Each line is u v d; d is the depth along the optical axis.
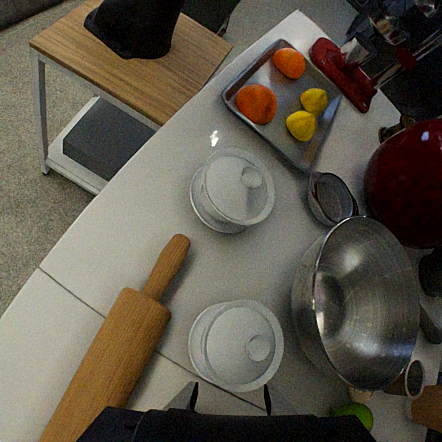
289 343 0.419
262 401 0.372
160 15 0.543
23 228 0.999
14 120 1.075
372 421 0.360
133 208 0.370
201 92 0.477
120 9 0.543
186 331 0.356
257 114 0.489
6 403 0.237
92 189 1.047
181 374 0.336
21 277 0.949
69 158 1.017
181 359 0.342
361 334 0.457
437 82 1.610
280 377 0.396
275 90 0.568
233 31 1.913
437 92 1.658
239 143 0.482
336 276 0.493
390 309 0.459
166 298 0.357
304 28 0.723
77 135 0.954
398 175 0.468
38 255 1.003
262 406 0.370
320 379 0.426
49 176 1.100
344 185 0.538
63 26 0.561
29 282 0.286
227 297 0.395
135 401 0.301
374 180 0.518
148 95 0.617
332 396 0.427
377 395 0.474
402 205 0.469
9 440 0.229
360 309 0.480
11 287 0.921
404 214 0.472
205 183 0.358
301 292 0.351
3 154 1.022
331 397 0.426
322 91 0.565
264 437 0.080
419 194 0.439
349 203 0.536
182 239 0.345
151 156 0.402
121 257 0.346
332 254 0.472
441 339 0.561
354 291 0.490
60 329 0.288
